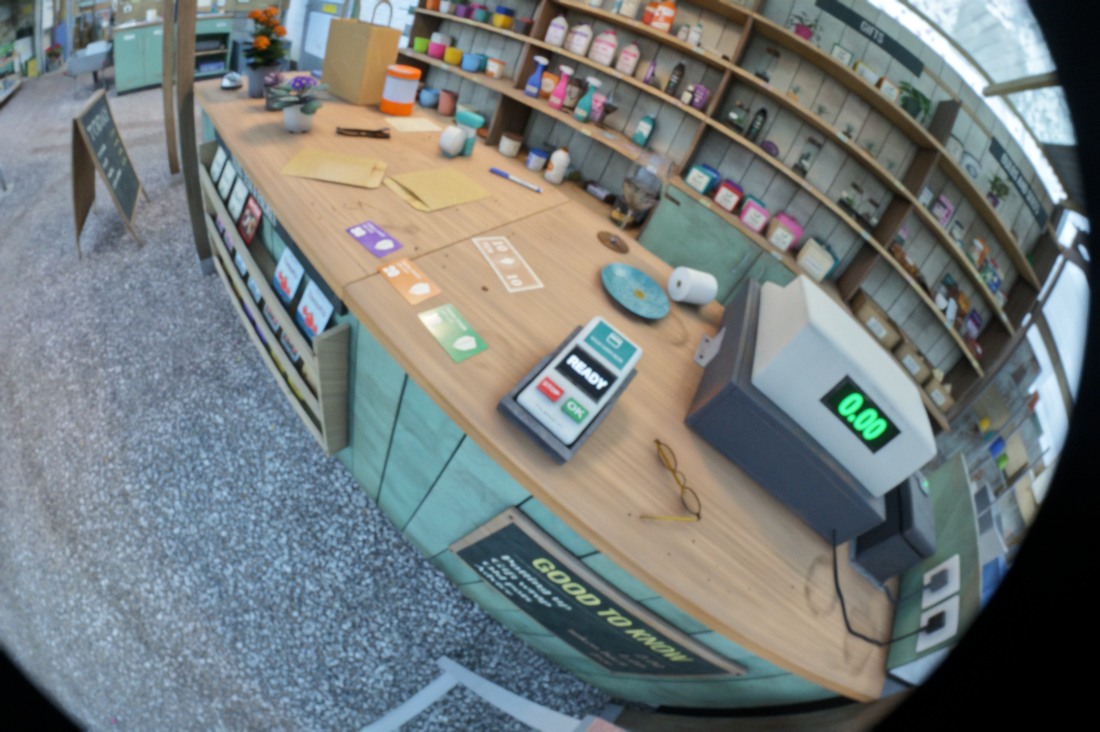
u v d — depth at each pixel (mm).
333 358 596
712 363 515
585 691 591
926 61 651
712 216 1485
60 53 3454
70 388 803
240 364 1236
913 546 164
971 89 468
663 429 428
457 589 853
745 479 380
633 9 1512
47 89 2663
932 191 821
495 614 745
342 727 390
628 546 293
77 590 328
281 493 935
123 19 2455
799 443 322
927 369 835
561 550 394
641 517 321
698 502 320
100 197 1591
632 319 597
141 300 1247
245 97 939
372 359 565
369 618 713
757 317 524
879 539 229
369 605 747
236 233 754
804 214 1457
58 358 849
